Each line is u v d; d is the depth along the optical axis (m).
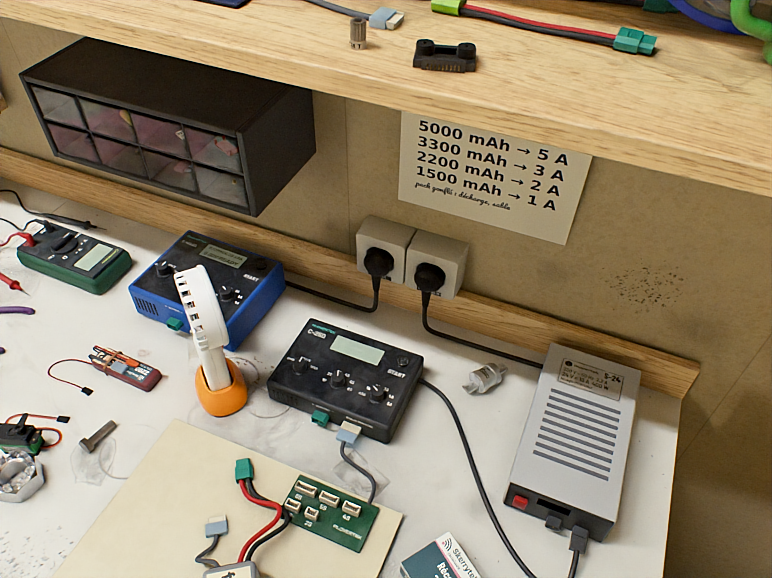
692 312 0.717
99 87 0.653
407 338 0.844
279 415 0.756
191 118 0.614
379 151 0.741
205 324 0.630
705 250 0.656
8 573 0.622
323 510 0.660
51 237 0.921
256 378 0.794
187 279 0.637
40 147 1.016
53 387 0.779
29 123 0.984
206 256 0.866
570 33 0.425
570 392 0.720
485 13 0.443
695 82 0.389
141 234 0.983
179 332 0.844
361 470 0.690
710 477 0.902
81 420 0.746
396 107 0.393
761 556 0.982
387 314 0.874
